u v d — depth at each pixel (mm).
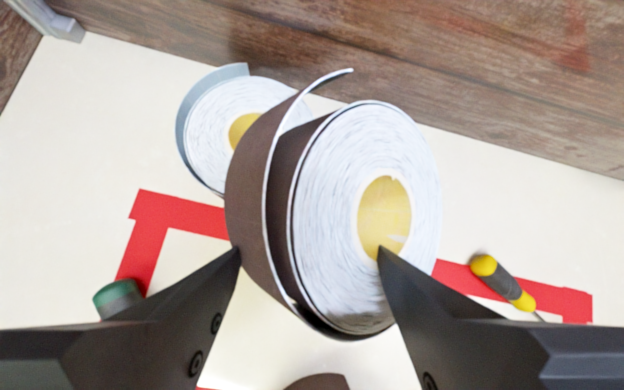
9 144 246
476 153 310
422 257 154
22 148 246
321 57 237
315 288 103
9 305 222
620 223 318
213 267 98
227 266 104
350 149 114
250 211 97
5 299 222
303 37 219
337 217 110
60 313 225
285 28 214
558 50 181
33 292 226
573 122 247
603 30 162
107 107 264
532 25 168
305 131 112
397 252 141
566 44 175
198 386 228
